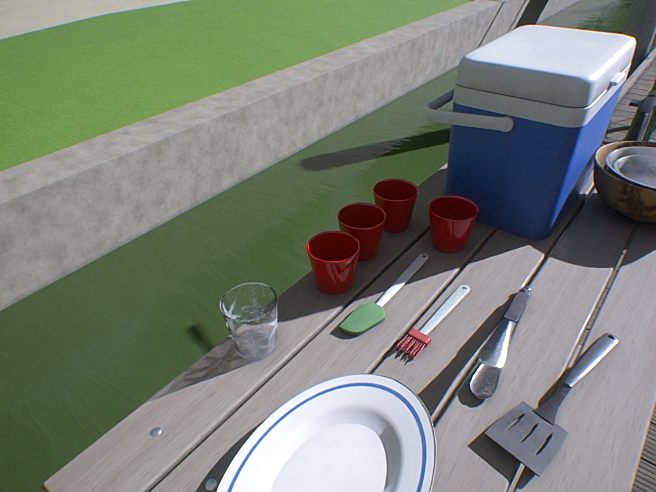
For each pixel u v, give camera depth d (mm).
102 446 639
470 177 1000
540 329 785
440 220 909
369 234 894
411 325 814
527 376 709
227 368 739
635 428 635
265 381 728
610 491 570
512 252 954
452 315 817
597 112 892
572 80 788
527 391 688
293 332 797
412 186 1015
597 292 852
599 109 897
